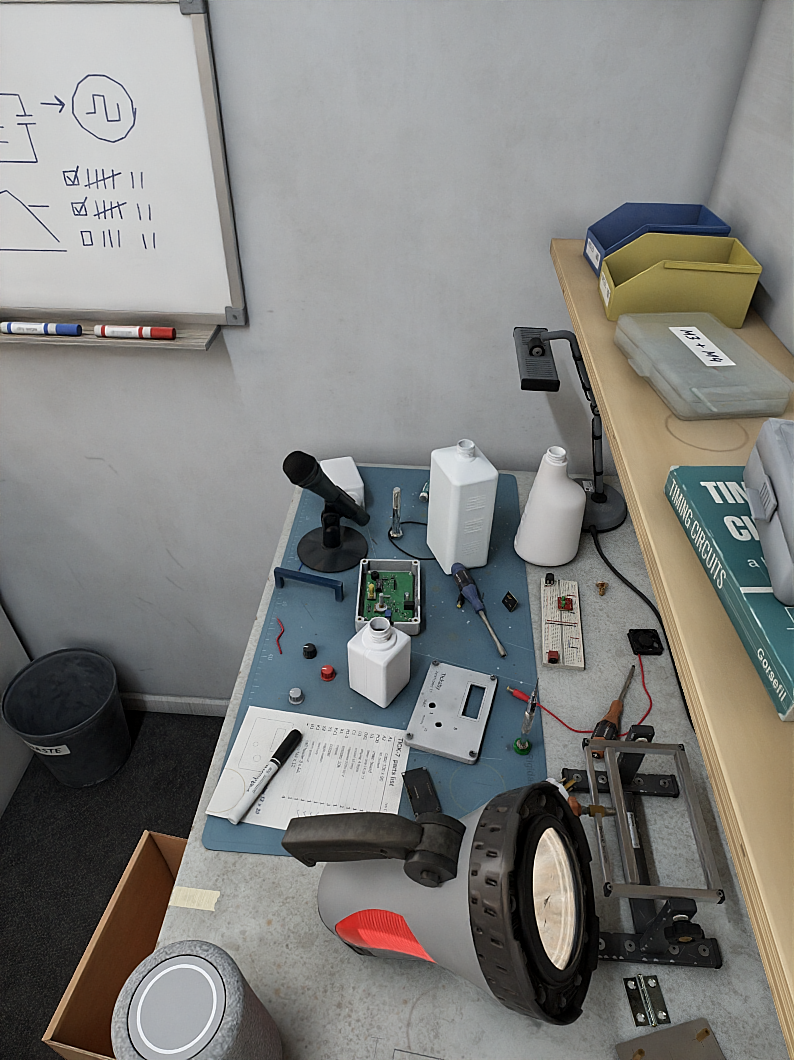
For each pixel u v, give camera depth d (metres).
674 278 0.734
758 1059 0.589
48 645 1.745
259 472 1.340
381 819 0.537
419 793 0.767
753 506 0.434
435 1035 0.601
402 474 1.253
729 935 0.667
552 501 0.987
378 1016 0.612
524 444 1.257
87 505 1.425
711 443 0.579
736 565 0.426
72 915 1.478
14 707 1.613
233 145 0.964
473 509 0.974
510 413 1.217
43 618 1.676
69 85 0.917
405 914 0.542
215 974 0.471
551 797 0.581
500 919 0.467
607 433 0.616
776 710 0.372
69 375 1.226
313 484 0.977
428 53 0.878
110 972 1.190
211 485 1.369
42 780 1.721
